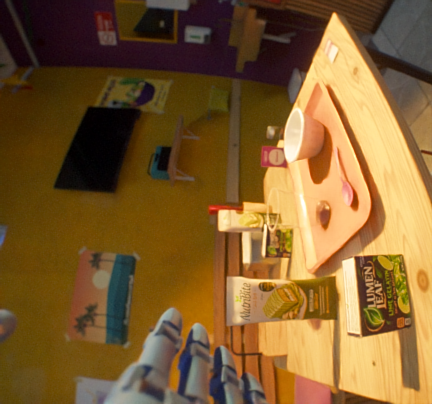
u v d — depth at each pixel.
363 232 0.363
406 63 0.539
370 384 0.294
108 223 1.378
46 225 1.250
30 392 0.840
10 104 1.524
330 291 0.418
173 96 1.975
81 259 1.236
